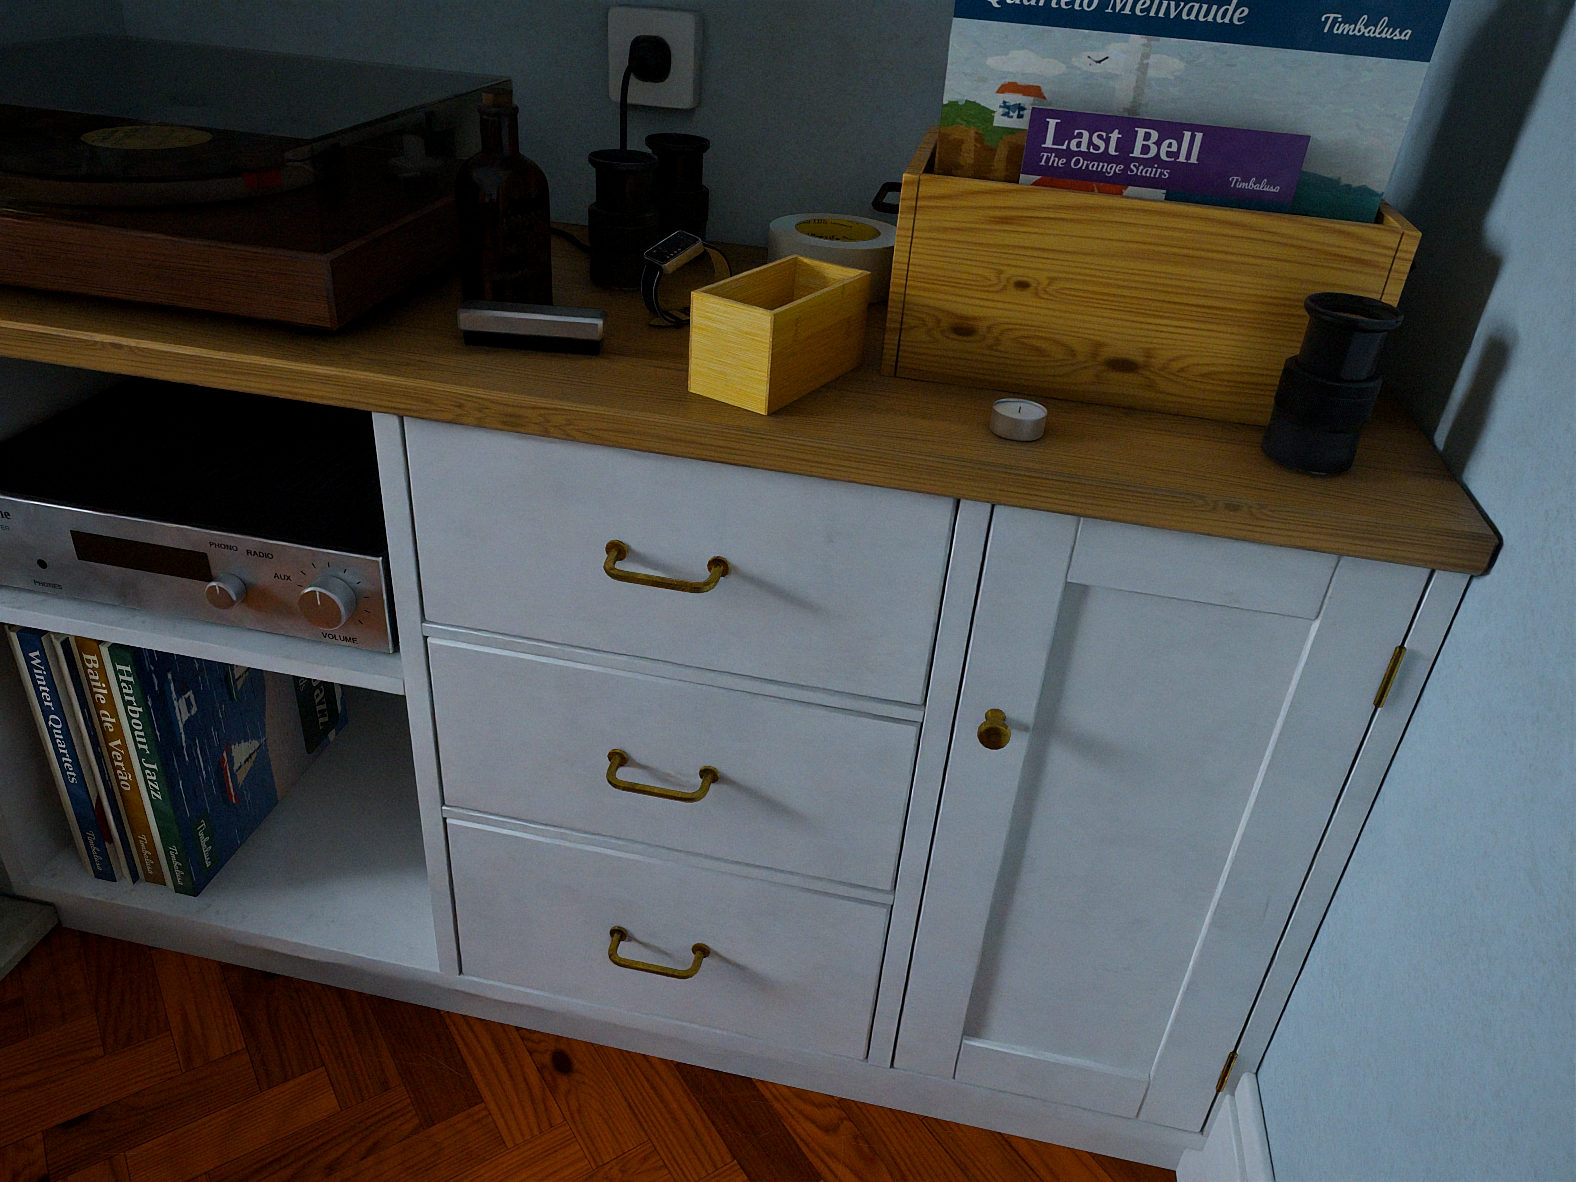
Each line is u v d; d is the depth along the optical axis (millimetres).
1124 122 803
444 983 1189
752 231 1197
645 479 851
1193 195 817
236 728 1265
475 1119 1168
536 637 944
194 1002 1262
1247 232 799
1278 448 795
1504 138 830
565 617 928
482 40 1155
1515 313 769
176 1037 1224
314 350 863
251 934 1211
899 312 873
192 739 1191
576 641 938
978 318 864
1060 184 831
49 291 932
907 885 999
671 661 929
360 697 1558
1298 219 789
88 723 1144
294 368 840
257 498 1032
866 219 1119
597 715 972
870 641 883
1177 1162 1165
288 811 1364
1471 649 754
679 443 809
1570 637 639
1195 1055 1033
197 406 1191
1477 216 855
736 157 1163
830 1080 1206
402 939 1215
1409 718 832
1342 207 823
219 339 868
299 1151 1126
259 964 1298
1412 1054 744
